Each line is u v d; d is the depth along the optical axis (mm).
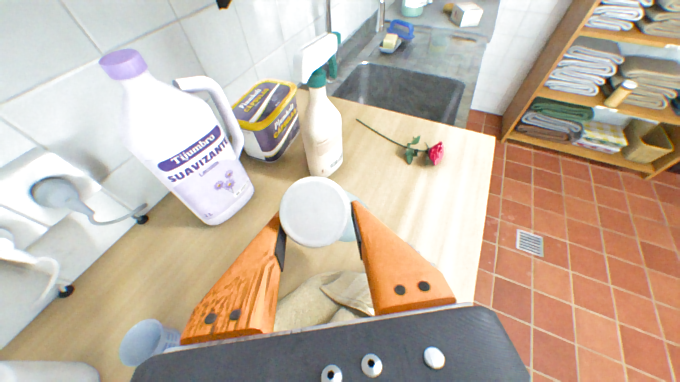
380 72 1069
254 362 72
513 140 2031
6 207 299
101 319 382
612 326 1205
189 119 328
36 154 318
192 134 339
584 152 1804
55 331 373
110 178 424
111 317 383
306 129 434
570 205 1637
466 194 507
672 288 1302
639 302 1266
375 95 1163
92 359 350
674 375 1082
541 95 1626
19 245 317
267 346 76
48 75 317
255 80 663
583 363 1120
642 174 1763
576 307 1263
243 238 461
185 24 452
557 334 1193
